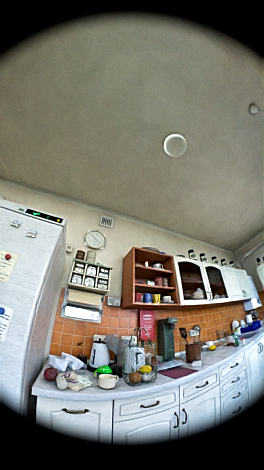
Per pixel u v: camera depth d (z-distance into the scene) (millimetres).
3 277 423
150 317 1163
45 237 635
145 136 1186
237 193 1611
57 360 549
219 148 1186
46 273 551
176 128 1097
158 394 387
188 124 1049
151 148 1281
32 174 1475
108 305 1141
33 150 1232
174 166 1422
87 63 635
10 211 619
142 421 264
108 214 1903
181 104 910
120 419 259
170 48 520
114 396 333
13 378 207
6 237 529
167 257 1481
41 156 1304
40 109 901
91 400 293
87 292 1148
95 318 958
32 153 1259
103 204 1888
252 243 2397
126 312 1159
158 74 720
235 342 818
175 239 2167
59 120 1023
